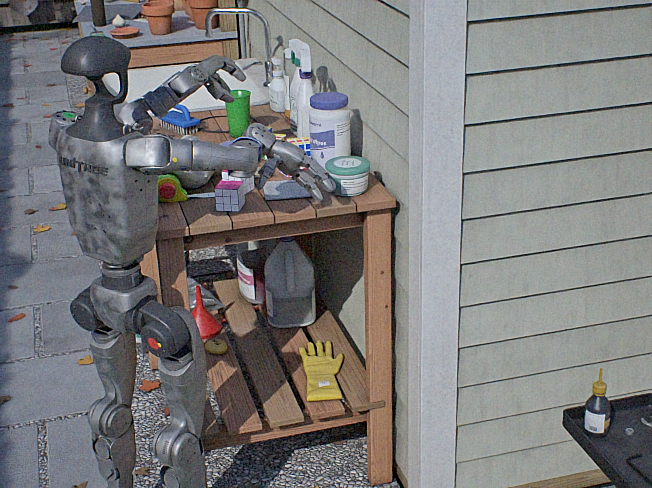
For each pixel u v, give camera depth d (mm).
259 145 2189
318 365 2855
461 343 2477
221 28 4111
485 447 2631
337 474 2878
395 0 2296
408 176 2400
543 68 2254
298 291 3078
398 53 2326
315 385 2769
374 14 2475
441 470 2611
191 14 4298
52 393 3313
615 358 2628
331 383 2767
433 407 2524
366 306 2607
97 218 2180
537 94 2269
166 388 2360
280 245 3047
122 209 2134
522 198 2363
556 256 2463
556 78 2270
